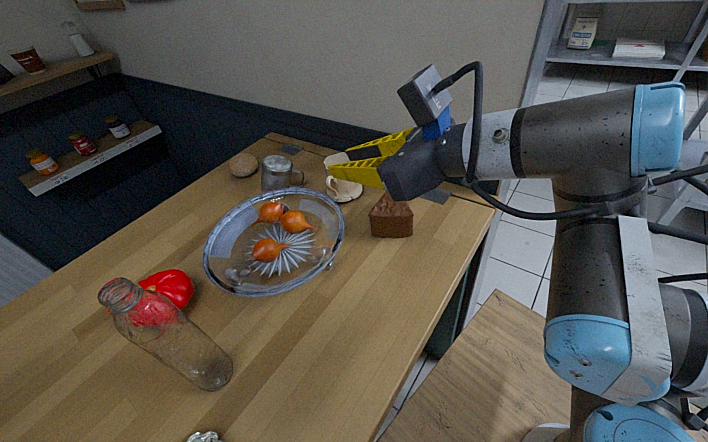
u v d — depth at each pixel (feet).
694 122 5.466
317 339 1.558
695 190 4.514
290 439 1.263
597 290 0.651
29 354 1.727
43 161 4.358
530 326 1.799
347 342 1.525
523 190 6.423
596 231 0.760
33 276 4.868
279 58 2.590
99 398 1.494
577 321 0.628
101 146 4.960
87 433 1.387
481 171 0.912
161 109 4.897
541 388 1.567
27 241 4.903
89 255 2.270
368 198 2.302
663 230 0.705
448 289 1.661
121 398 1.479
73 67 4.195
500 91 1.715
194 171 5.880
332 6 2.000
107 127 5.250
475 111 0.800
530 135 0.782
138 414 1.415
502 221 5.886
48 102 4.555
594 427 0.914
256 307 1.745
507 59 1.597
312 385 1.403
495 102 1.769
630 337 0.569
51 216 5.041
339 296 1.723
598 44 9.517
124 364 1.604
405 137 1.210
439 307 1.594
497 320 1.851
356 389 1.365
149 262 2.129
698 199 4.642
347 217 2.183
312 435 1.263
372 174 1.136
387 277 1.770
